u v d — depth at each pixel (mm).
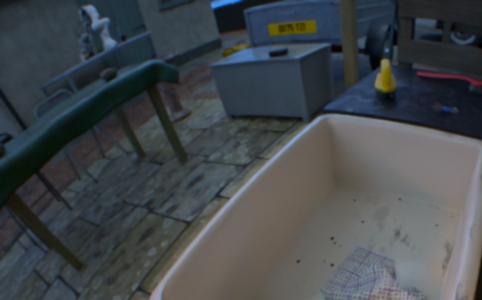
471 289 359
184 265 380
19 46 1434
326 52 1751
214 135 1927
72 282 1140
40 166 784
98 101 945
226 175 1583
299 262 633
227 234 448
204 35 4166
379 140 639
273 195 541
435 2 694
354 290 571
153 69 1162
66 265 1216
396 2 1745
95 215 1458
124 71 1154
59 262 1227
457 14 705
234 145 1798
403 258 640
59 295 1090
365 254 641
